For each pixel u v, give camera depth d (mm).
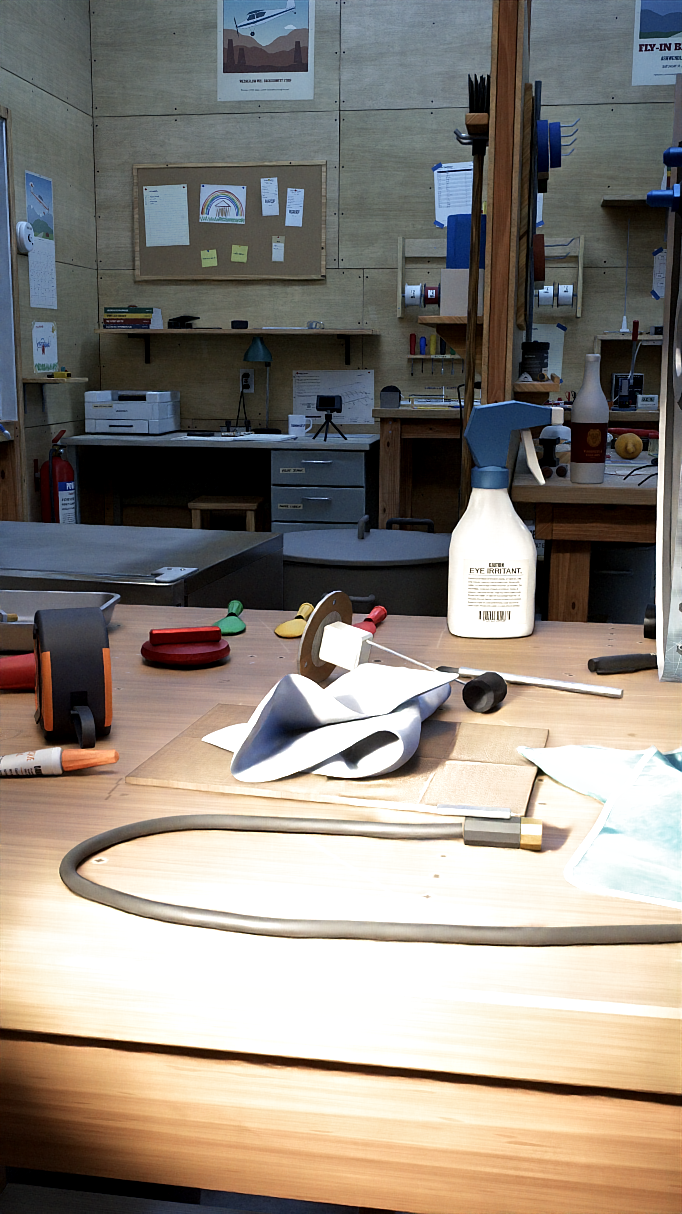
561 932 542
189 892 596
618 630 1179
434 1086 546
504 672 1018
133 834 658
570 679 997
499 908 581
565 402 5542
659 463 852
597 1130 537
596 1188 543
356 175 5832
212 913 556
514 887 604
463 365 5884
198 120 5902
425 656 1071
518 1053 504
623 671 1016
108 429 5816
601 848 649
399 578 2667
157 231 6021
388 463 5407
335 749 730
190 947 541
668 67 5525
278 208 5907
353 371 6009
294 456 5436
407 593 2682
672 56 5514
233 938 549
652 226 5665
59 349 5674
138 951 537
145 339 6123
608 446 3877
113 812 700
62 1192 1353
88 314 6023
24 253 5249
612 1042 496
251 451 6118
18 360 5199
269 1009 518
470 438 1115
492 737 828
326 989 512
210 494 6194
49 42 5427
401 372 5974
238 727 828
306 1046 519
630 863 630
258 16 5765
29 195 5272
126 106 5944
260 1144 566
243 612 1251
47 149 5450
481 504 1123
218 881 609
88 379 6057
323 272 5927
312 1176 565
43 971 532
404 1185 558
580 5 5536
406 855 642
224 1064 561
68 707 812
